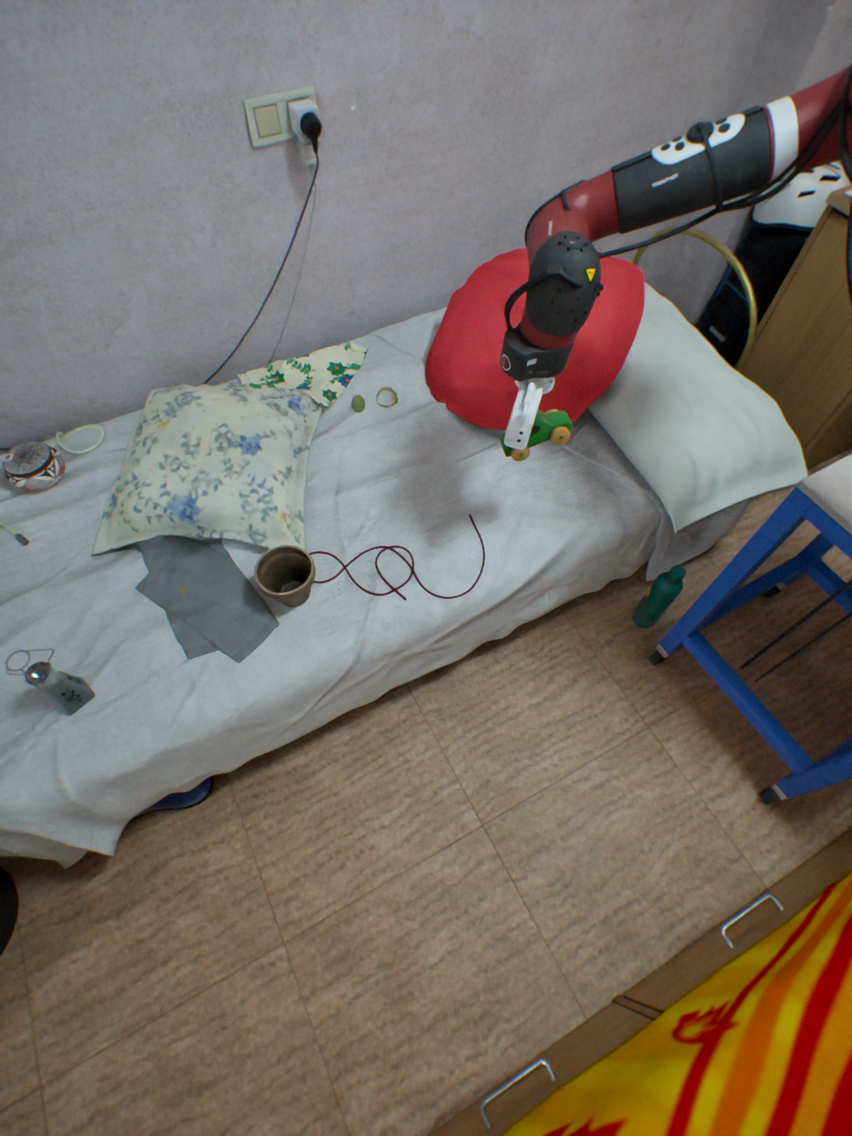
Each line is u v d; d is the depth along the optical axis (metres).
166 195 1.202
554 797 1.389
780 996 0.800
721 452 1.247
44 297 1.240
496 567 1.211
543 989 1.194
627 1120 0.731
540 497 1.304
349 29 1.134
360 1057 1.136
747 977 0.884
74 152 1.079
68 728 1.027
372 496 1.288
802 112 0.689
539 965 1.215
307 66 1.147
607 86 1.477
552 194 1.648
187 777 1.161
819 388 1.670
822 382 1.655
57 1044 1.144
